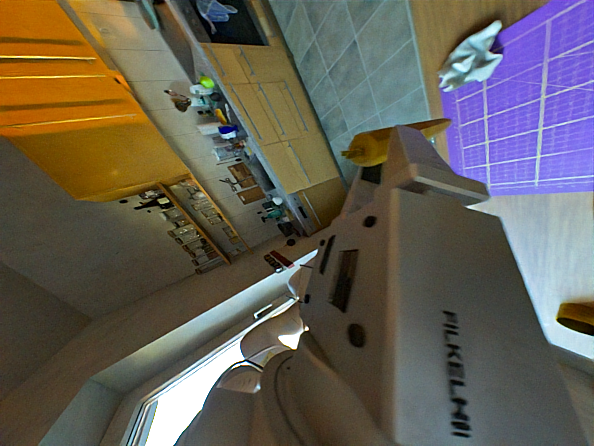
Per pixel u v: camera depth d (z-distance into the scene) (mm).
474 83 242
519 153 250
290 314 407
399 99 1098
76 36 1030
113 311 1492
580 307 297
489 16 205
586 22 167
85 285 1403
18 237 1216
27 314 1119
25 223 1224
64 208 1304
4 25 912
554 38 183
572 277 289
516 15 192
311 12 1180
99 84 1095
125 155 1188
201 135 1669
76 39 1032
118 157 1172
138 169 1228
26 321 1093
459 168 315
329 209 1797
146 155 1241
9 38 923
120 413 758
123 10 1335
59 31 999
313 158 1636
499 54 209
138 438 741
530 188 262
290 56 1478
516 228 306
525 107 223
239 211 1918
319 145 1653
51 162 1036
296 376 51
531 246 305
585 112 195
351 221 77
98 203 1388
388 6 891
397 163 78
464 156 299
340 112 1475
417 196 54
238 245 1961
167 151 1296
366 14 974
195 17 1099
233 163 1835
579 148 211
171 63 1505
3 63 922
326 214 1785
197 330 989
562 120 208
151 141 1245
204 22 1124
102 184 1150
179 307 1163
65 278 1345
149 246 1575
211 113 1613
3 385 864
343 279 60
